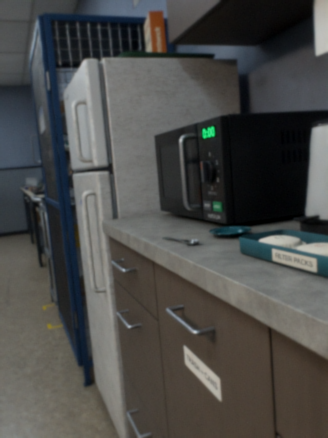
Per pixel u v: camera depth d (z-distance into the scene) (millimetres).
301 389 472
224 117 929
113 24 2084
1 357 2544
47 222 2944
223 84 1495
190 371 801
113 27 2128
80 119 1512
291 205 1013
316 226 795
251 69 1535
